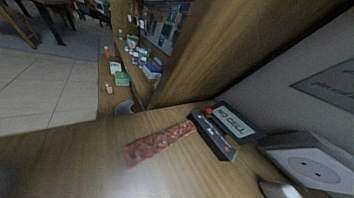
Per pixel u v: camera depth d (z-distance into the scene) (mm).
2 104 613
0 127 530
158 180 92
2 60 866
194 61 121
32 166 69
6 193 57
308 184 149
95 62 1499
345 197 167
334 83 160
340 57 154
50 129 90
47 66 1030
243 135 162
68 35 1909
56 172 71
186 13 424
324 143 138
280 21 123
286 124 214
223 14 79
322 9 141
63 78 986
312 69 177
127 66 490
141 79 438
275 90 221
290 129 210
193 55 110
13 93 689
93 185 73
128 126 125
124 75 704
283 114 215
